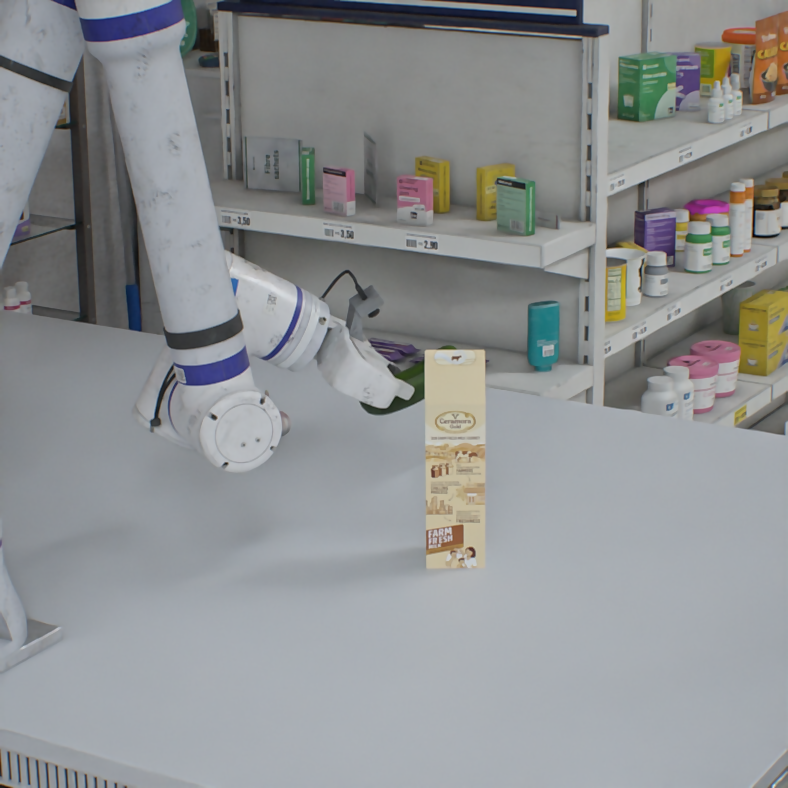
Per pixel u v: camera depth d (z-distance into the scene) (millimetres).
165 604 2606
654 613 2564
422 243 3557
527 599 2609
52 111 2517
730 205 4353
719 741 2244
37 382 3476
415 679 2397
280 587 2653
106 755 2229
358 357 2684
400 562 2727
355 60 3773
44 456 3129
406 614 2570
